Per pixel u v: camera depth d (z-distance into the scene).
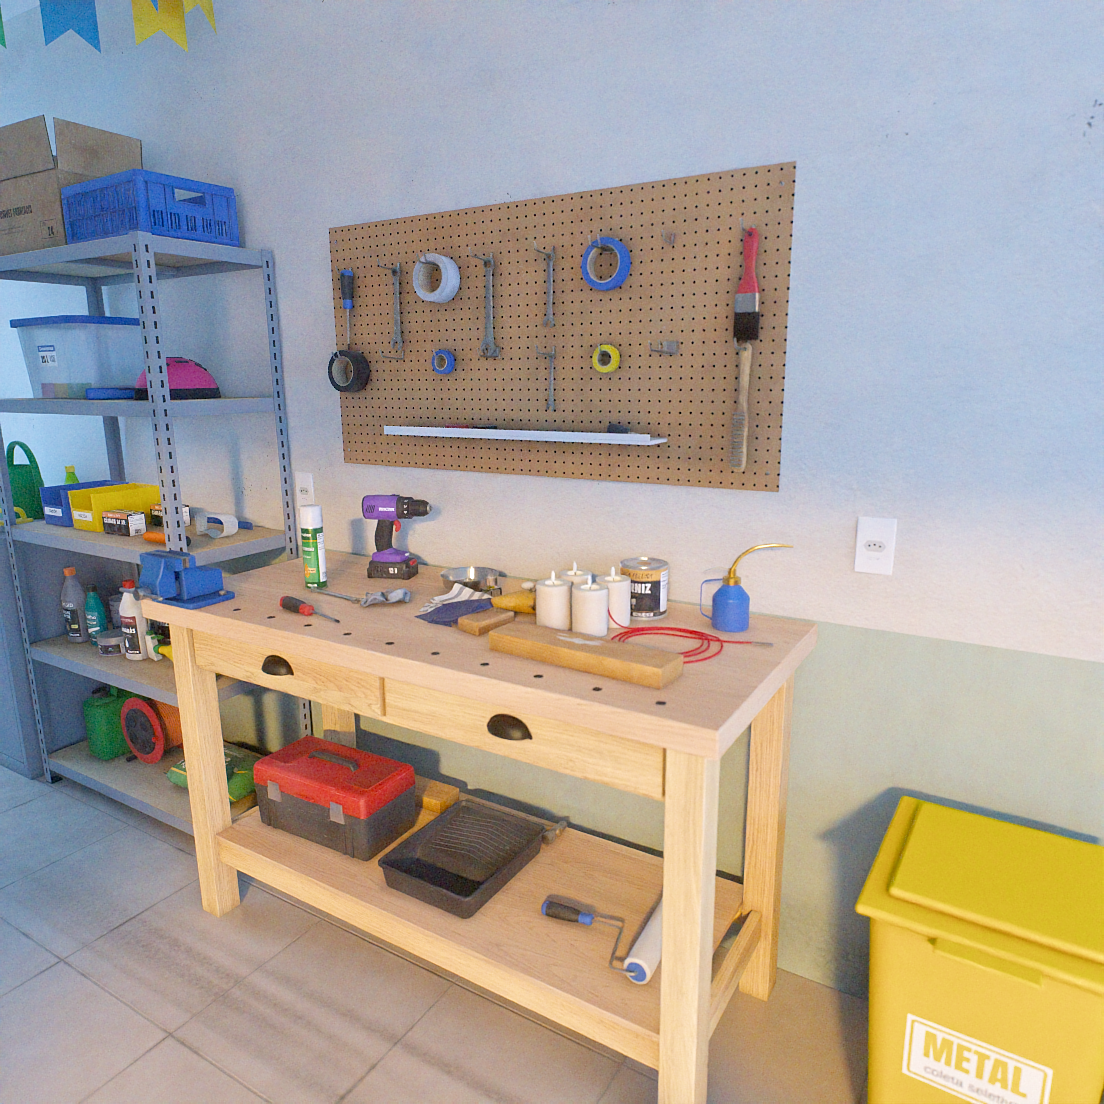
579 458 1.956
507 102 1.899
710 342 1.730
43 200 2.345
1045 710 1.547
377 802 1.993
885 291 1.553
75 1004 1.872
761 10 1.573
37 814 2.689
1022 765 1.587
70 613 2.781
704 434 1.777
